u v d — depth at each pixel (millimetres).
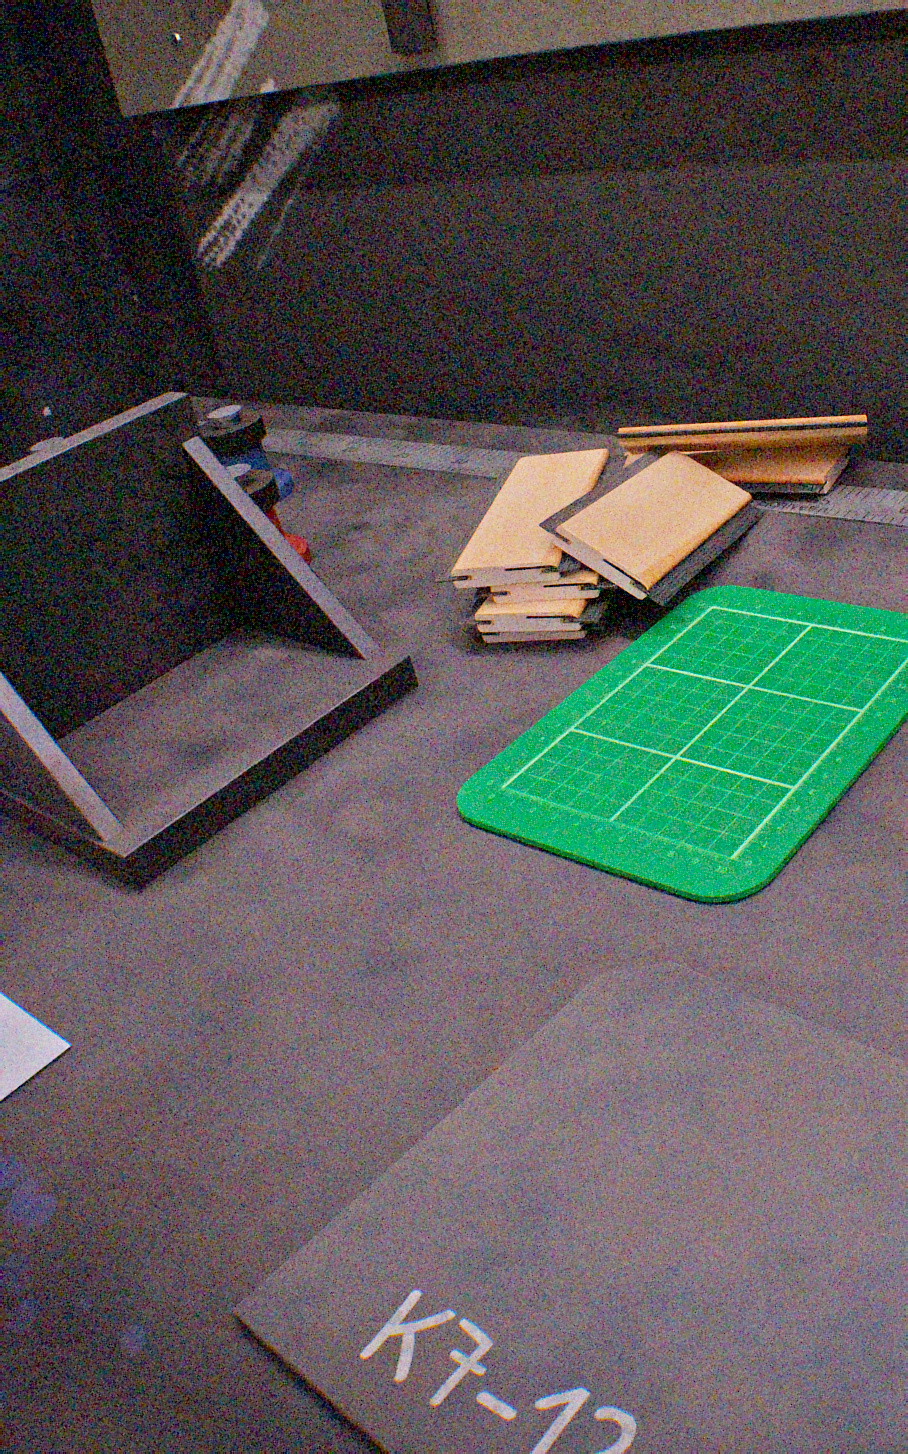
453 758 505
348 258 972
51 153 1173
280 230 1005
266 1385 271
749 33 705
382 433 886
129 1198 326
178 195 1063
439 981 391
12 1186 334
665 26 681
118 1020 393
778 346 784
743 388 811
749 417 819
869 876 404
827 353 766
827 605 561
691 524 613
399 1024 376
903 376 743
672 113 756
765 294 773
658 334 833
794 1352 257
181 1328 287
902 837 419
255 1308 284
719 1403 249
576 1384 258
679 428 667
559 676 550
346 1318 280
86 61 1185
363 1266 293
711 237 778
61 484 525
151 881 459
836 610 555
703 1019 353
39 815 485
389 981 394
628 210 804
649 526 596
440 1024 374
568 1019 360
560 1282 282
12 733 468
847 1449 236
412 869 445
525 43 737
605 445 792
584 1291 279
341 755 520
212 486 570
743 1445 240
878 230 713
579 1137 321
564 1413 251
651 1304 273
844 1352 255
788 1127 314
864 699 490
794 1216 289
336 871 450
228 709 536
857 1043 335
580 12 707
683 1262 282
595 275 842
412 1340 272
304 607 567
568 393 898
